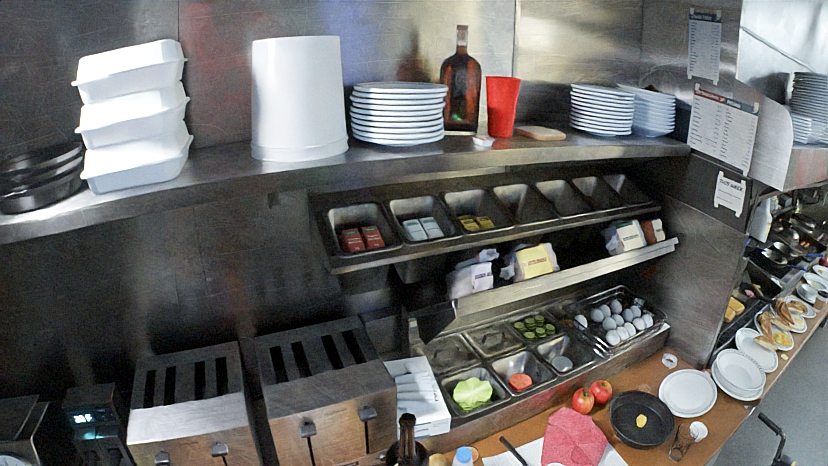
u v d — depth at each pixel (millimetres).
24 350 830
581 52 1281
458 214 1237
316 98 759
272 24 885
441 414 1024
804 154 990
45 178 561
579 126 1148
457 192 1188
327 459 940
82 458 807
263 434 1095
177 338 1053
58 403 918
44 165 555
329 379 953
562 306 1585
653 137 1263
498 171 1311
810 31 1241
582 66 1304
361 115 856
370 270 1021
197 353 993
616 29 1310
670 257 1411
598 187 1408
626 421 1143
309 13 912
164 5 752
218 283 1056
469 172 1267
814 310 1566
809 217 2486
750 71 1084
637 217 1420
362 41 993
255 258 1079
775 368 1237
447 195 1177
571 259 1615
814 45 1309
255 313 1134
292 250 1117
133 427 741
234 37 858
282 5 877
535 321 1482
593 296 1505
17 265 763
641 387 1262
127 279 934
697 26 1125
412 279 1112
